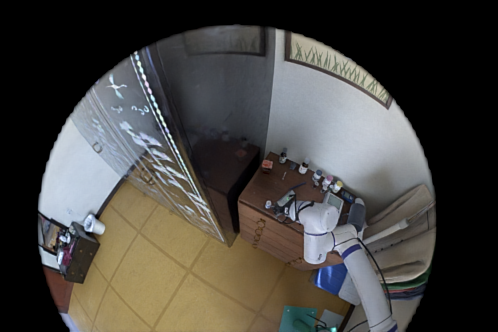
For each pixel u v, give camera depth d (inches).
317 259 23.58
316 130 28.20
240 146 27.38
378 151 21.96
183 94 10.91
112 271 68.73
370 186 30.32
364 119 18.89
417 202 16.53
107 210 81.96
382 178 25.99
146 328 58.73
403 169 19.68
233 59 12.00
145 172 33.58
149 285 66.19
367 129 20.12
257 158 39.94
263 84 20.91
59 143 31.90
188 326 59.51
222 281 66.04
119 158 38.00
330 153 31.01
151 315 61.15
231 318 60.40
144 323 59.61
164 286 65.96
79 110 18.40
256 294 63.45
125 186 86.99
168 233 74.63
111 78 7.77
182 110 12.12
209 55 9.39
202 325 59.63
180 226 75.56
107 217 80.21
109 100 12.11
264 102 25.36
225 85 14.41
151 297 64.20
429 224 12.63
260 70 17.44
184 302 63.34
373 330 13.02
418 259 13.01
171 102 10.55
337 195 36.16
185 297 64.11
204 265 68.73
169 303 63.23
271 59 17.22
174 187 31.74
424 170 14.17
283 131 33.49
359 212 30.19
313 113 25.06
